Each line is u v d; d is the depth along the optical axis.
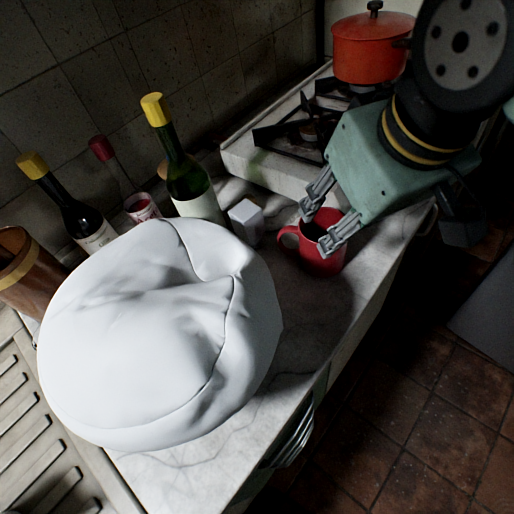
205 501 0.354
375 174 0.211
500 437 0.990
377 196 0.218
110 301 0.307
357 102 0.241
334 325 0.462
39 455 0.429
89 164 0.622
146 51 0.604
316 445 1.090
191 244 0.428
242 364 0.275
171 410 0.247
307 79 0.791
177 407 0.247
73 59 0.515
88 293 0.324
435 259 1.465
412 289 1.394
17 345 0.559
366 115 0.218
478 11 0.118
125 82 0.602
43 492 0.398
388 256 0.518
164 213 0.697
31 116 0.506
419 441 1.034
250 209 0.514
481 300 1.004
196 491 0.362
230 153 0.661
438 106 0.157
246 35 0.775
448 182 0.217
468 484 0.932
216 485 0.362
